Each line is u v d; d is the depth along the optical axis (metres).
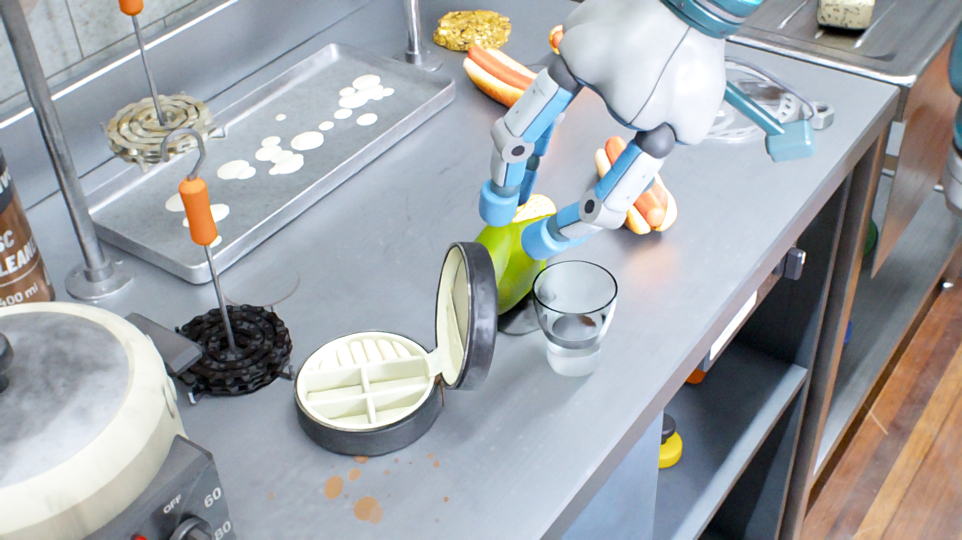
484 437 0.807
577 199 1.027
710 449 1.320
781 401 1.375
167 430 0.674
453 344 0.800
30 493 0.602
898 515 1.846
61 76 1.047
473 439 0.806
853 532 1.823
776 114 1.122
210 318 0.890
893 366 2.111
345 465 0.791
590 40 0.630
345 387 0.840
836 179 1.067
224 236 0.998
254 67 1.230
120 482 0.633
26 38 0.814
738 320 1.062
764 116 0.653
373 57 1.213
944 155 1.529
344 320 0.911
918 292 1.968
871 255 2.036
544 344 0.880
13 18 0.800
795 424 1.483
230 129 1.137
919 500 1.868
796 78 1.179
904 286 1.982
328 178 1.037
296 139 1.115
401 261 0.967
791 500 1.662
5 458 0.615
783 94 1.148
